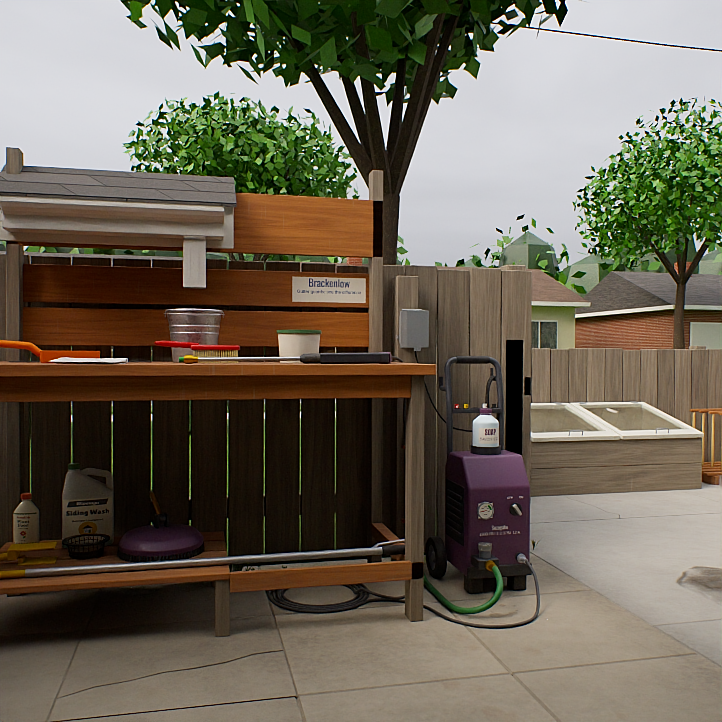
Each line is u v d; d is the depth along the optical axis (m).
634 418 5.216
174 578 2.166
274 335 2.811
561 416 5.083
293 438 2.877
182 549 2.340
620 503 4.193
